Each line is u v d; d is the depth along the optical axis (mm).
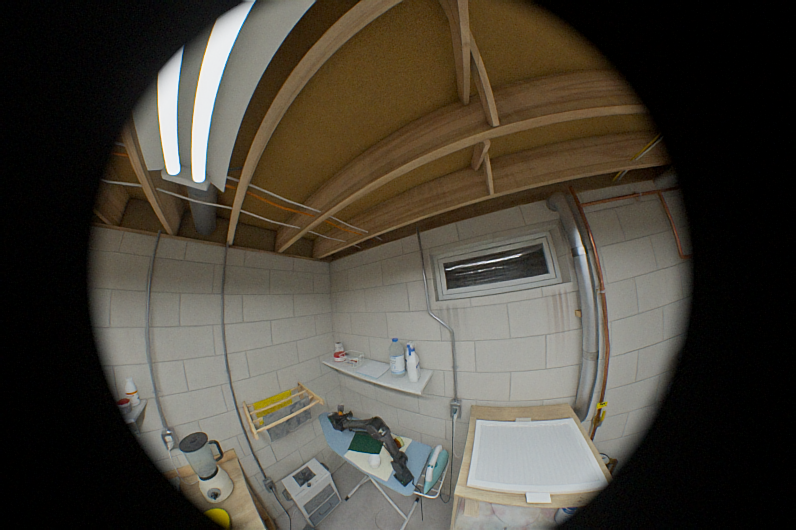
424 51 206
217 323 608
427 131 419
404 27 141
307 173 656
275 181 643
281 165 558
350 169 628
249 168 328
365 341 1160
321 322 1311
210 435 318
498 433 410
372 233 1043
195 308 509
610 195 340
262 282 926
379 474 458
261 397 691
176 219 431
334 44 110
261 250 985
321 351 1233
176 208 400
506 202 850
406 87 324
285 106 203
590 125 248
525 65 171
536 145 484
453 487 548
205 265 595
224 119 107
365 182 555
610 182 397
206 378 453
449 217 1075
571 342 449
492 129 301
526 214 640
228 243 722
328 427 823
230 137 135
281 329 980
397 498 572
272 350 877
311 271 1326
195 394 363
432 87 321
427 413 808
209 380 463
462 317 793
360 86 309
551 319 530
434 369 837
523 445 295
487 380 660
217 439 337
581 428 213
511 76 224
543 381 491
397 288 1047
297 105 322
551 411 386
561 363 458
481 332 725
